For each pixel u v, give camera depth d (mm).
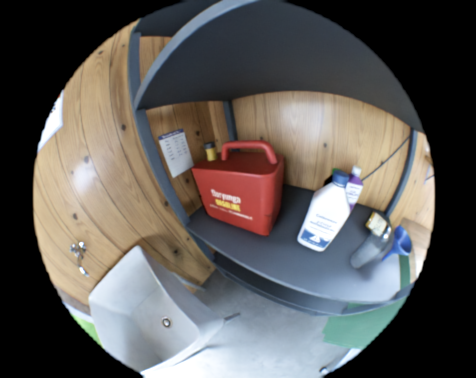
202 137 590
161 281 265
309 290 179
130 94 144
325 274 195
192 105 464
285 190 523
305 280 204
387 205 204
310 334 295
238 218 362
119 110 203
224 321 314
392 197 168
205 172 315
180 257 651
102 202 249
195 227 426
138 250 370
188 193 618
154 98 169
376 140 163
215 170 291
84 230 168
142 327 191
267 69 137
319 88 188
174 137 457
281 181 327
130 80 111
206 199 398
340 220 174
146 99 152
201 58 82
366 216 269
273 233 350
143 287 371
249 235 362
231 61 105
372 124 145
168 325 259
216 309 692
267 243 326
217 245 349
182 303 230
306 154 421
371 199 278
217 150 714
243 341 402
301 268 235
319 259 236
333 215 182
